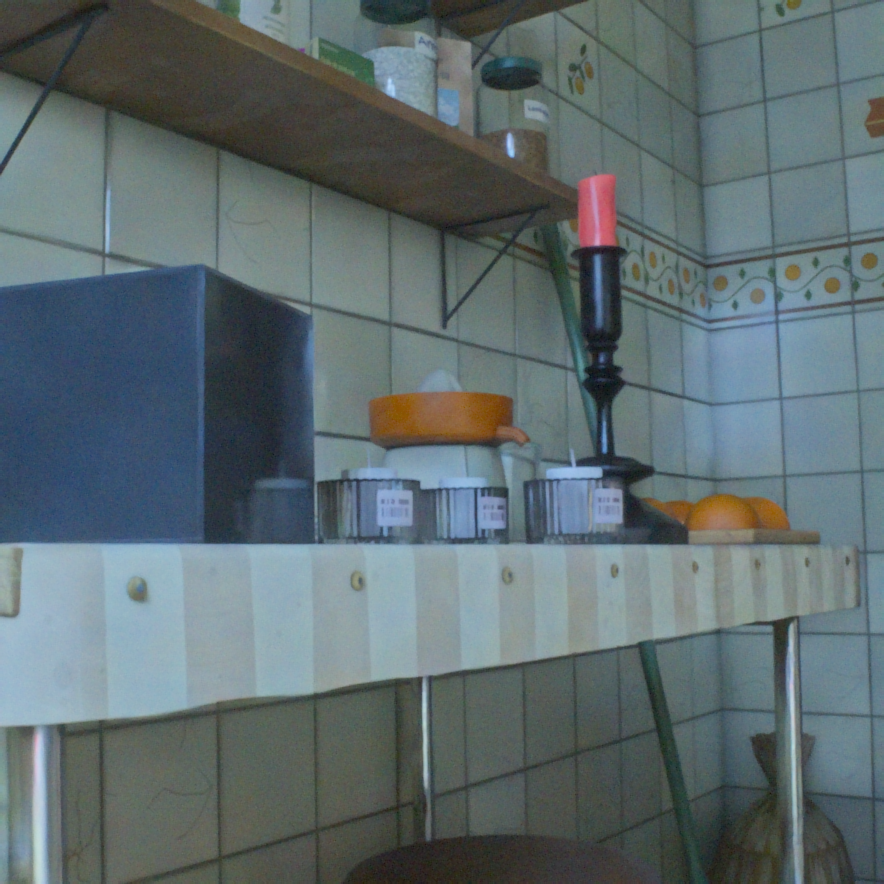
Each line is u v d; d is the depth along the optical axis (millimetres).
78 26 954
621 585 721
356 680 507
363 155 1292
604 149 2009
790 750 1122
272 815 1253
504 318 1705
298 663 480
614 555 716
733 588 869
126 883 1090
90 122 1109
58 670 383
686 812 1617
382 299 1470
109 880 1072
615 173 2038
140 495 549
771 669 2227
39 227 1055
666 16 2280
